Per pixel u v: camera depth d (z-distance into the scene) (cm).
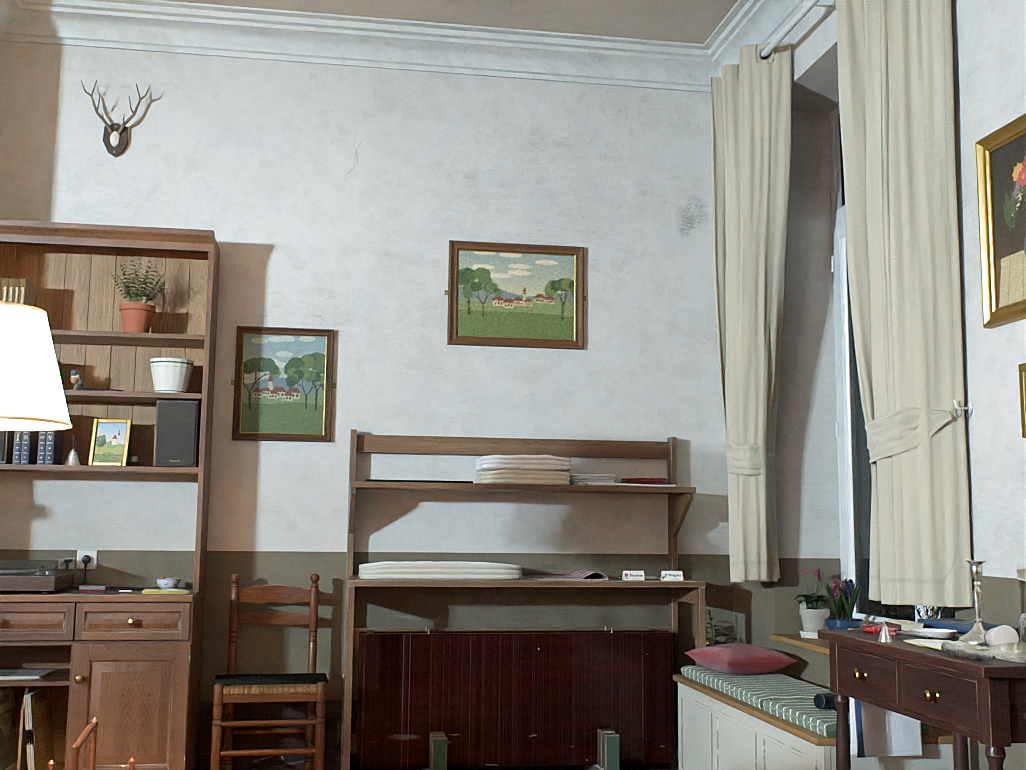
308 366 506.1
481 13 509.0
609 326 531.8
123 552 484.6
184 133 511.1
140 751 434.2
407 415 511.4
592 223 536.8
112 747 432.7
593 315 531.2
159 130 509.4
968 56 342.2
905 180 346.1
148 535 487.1
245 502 495.3
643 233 540.3
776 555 468.9
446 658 476.2
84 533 483.0
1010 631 274.5
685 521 526.0
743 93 475.3
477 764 472.9
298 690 441.9
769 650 439.9
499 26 522.2
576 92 543.7
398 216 522.1
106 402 489.7
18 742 460.1
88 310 494.0
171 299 499.5
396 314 516.3
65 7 498.5
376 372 511.5
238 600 477.0
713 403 535.3
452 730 473.0
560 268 530.6
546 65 538.7
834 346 495.0
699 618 474.4
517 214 531.4
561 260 531.2
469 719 474.6
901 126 348.0
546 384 523.5
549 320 526.6
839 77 381.4
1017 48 317.5
